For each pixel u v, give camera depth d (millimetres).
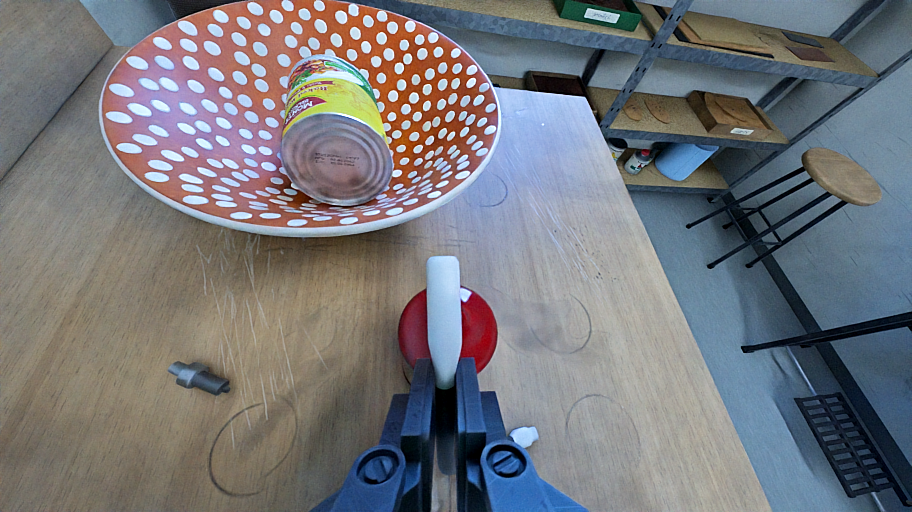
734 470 236
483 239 300
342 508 57
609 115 1178
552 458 218
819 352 1417
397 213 184
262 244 258
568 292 288
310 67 227
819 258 1415
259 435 195
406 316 149
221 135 239
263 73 275
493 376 238
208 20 247
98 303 215
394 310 250
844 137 1328
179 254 242
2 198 239
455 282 101
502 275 284
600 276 303
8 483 166
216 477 182
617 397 247
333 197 235
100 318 211
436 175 243
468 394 89
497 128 239
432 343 99
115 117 184
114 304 217
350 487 62
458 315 101
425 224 297
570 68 1299
